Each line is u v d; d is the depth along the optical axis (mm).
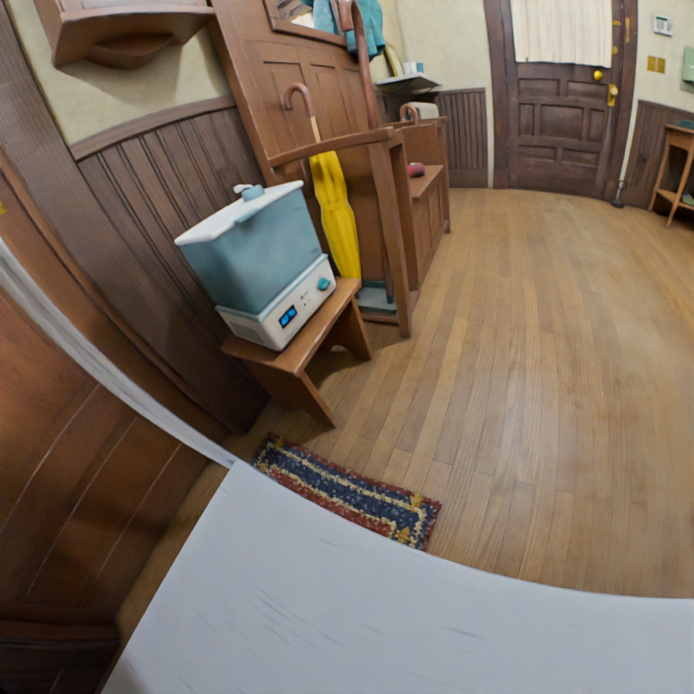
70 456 363
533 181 1756
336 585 307
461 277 1132
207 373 643
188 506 650
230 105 493
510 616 216
